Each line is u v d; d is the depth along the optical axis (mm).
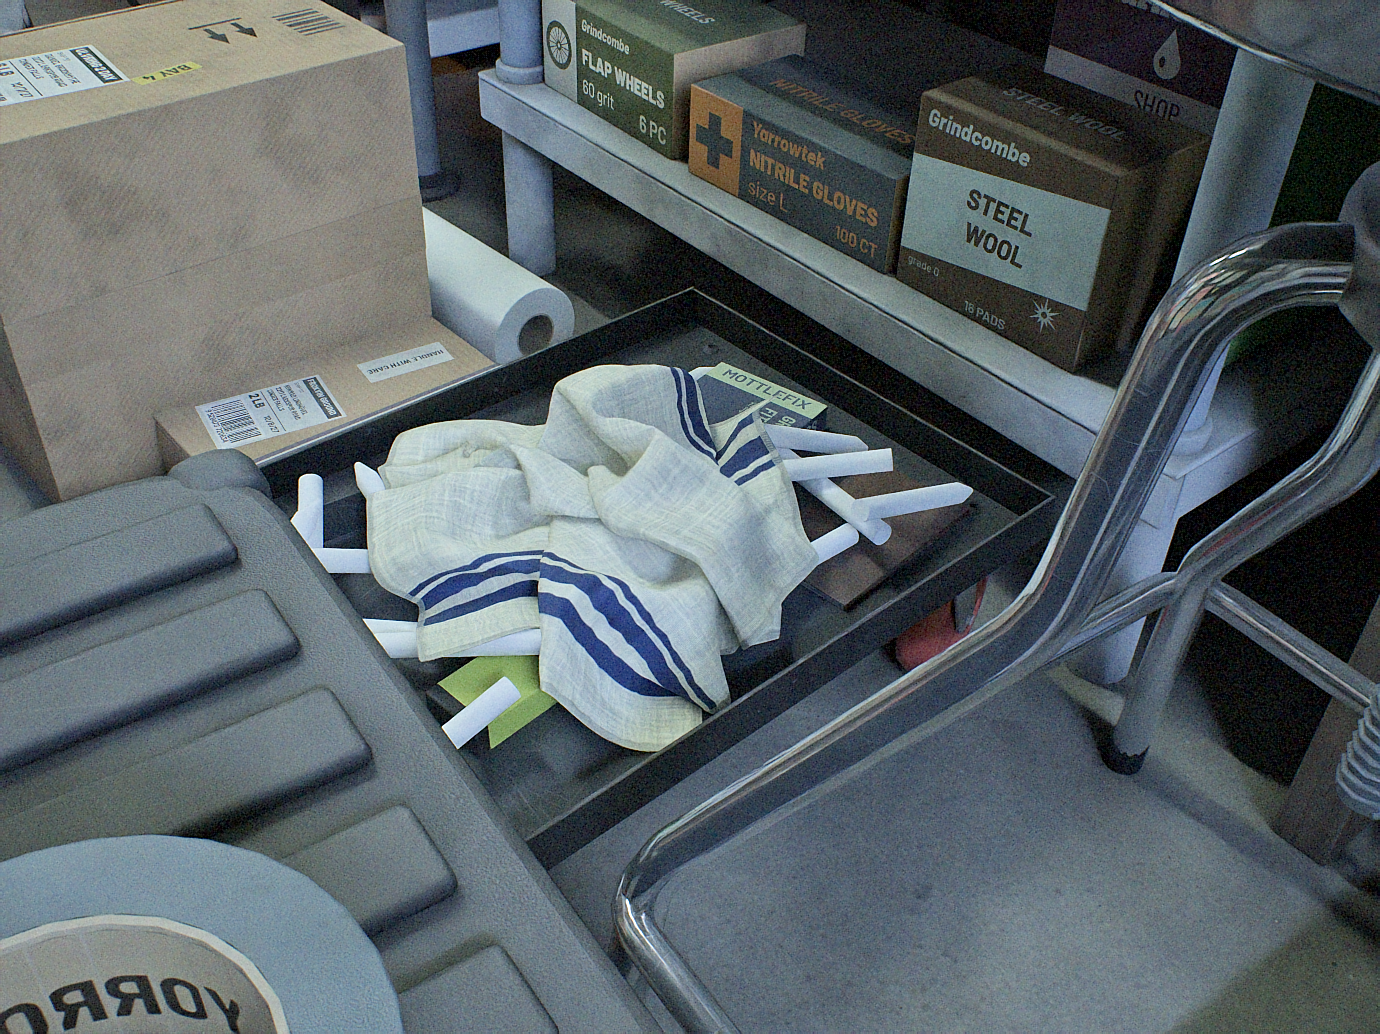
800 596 806
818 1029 740
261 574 416
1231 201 731
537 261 1372
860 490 881
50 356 978
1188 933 796
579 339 979
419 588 761
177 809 336
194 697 375
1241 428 853
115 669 373
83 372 1002
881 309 963
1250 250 370
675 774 691
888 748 505
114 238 968
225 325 1063
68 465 1031
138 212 971
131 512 437
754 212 1066
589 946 319
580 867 818
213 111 972
